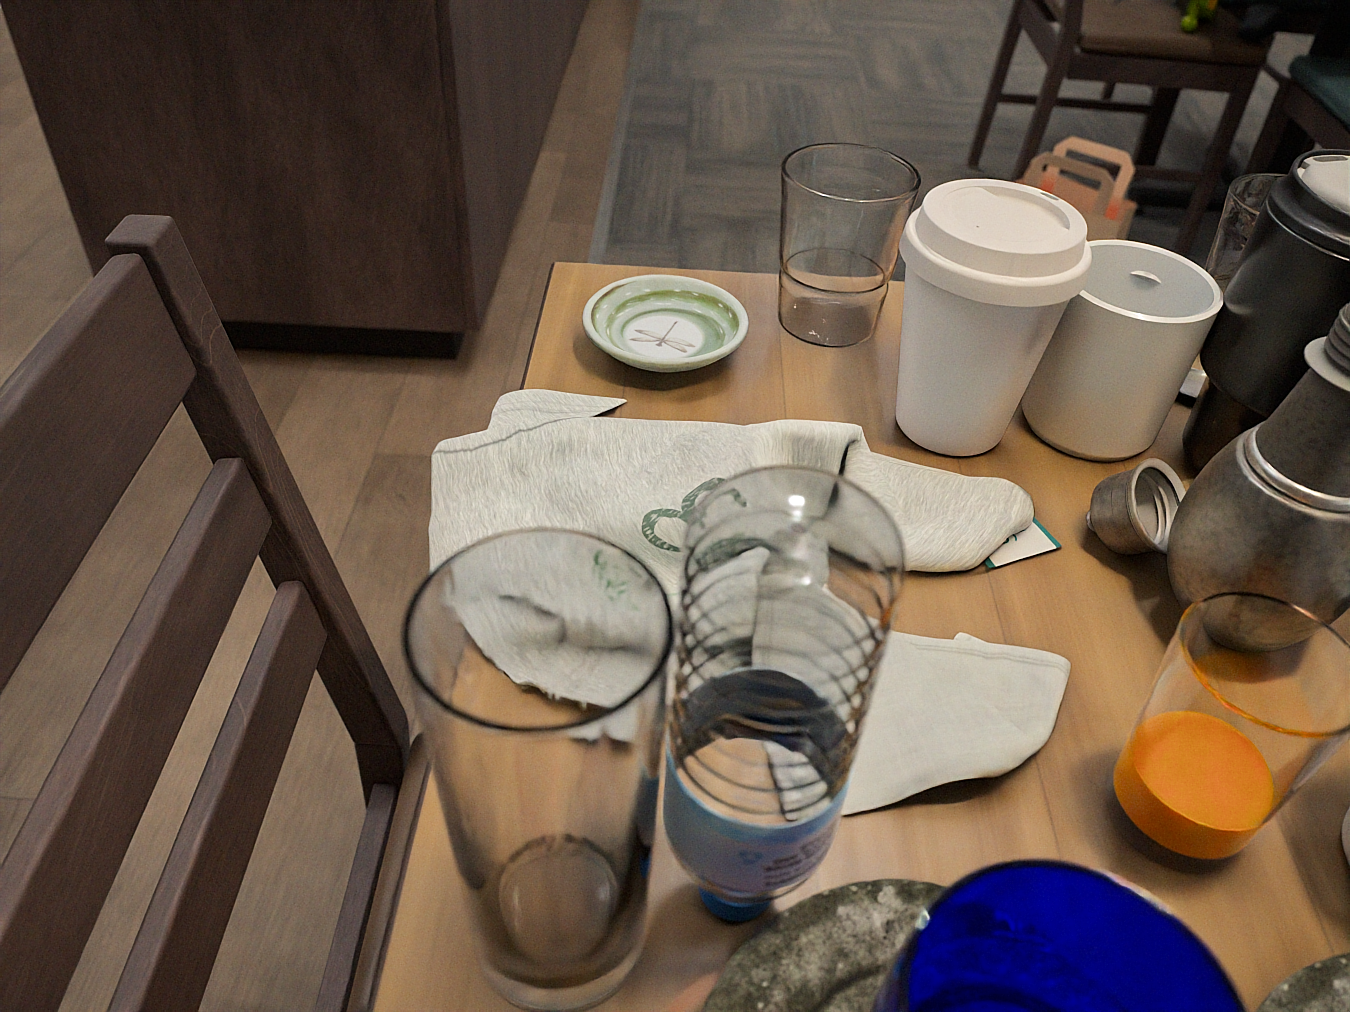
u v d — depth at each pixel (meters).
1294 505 0.398
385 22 1.456
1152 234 2.415
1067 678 0.433
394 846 0.680
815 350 0.626
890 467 0.540
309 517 0.619
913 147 2.727
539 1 2.248
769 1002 0.324
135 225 0.484
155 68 1.509
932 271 0.481
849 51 3.277
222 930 0.501
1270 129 2.085
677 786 0.300
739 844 0.295
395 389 1.837
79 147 1.595
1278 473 0.402
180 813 1.203
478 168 1.712
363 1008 0.599
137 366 0.467
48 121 1.568
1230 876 0.377
